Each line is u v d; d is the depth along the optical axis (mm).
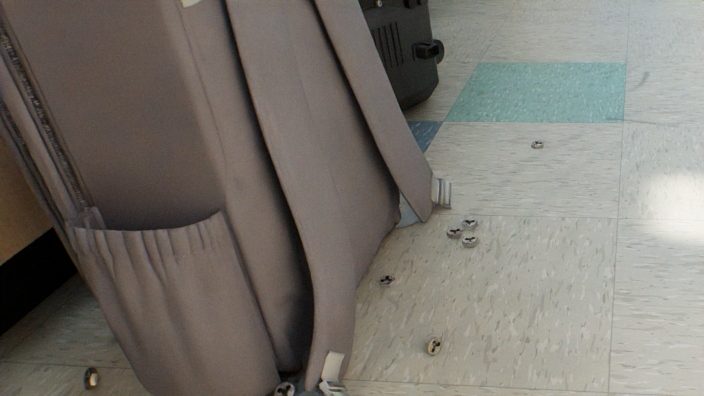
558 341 652
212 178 490
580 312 687
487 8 1715
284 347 581
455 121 1113
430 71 1116
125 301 485
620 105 1145
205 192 498
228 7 465
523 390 599
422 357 639
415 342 658
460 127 1091
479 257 777
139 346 512
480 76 1291
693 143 1011
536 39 1478
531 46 1437
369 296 722
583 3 1724
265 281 545
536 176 939
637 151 995
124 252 470
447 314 692
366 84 661
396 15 974
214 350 521
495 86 1243
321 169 567
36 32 444
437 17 1659
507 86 1241
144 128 474
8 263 691
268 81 500
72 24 438
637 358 628
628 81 1241
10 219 617
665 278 731
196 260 489
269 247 542
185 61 444
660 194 885
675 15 1600
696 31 1487
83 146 487
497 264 764
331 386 561
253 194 517
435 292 724
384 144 697
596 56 1367
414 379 615
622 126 1072
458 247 796
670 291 711
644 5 1687
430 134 1072
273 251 546
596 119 1099
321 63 615
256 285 542
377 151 739
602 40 1456
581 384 603
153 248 467
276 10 514
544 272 748
